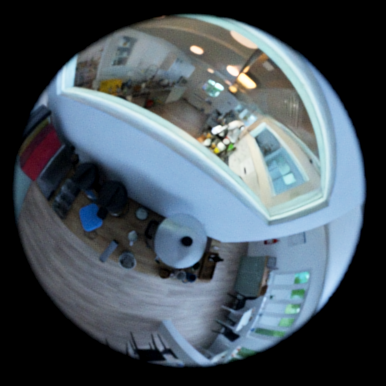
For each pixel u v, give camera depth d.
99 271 0.745
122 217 0.611
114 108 0.185
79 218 0.409
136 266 0.521
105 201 0.329
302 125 0.348
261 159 1.005
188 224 0.400
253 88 0.839
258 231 0.530
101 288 0.605
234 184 0.326
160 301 0.966
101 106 0.165
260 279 1.338
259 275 1.439
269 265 1.450
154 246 0.337
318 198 0.203
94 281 0.601
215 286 1.562
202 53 0.828
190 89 3.973
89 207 0.469
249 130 1.540
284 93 0.363
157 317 0.733
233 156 1.631
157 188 0.438
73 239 0.687
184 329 0.691
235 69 0.930
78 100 0.104
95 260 0.792
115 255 0.477
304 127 0.332
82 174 0.296
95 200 0.498
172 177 0.342
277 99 0.552
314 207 0.220
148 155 0.285
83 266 0.612
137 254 0.566
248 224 0.478
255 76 0.623
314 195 0.236
